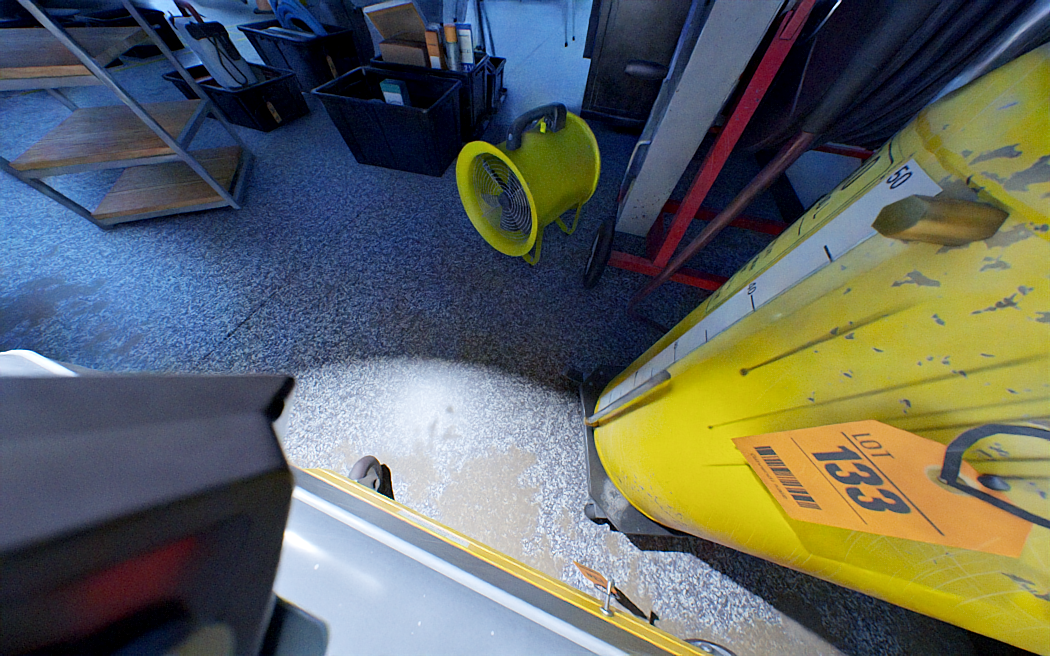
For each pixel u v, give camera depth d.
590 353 0.824
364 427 0.676
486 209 0.992
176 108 1.085
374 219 1.136
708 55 0.533
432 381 0.751
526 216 0.879
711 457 0.250
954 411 0.113
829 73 0.429
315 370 0.753
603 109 1.455
